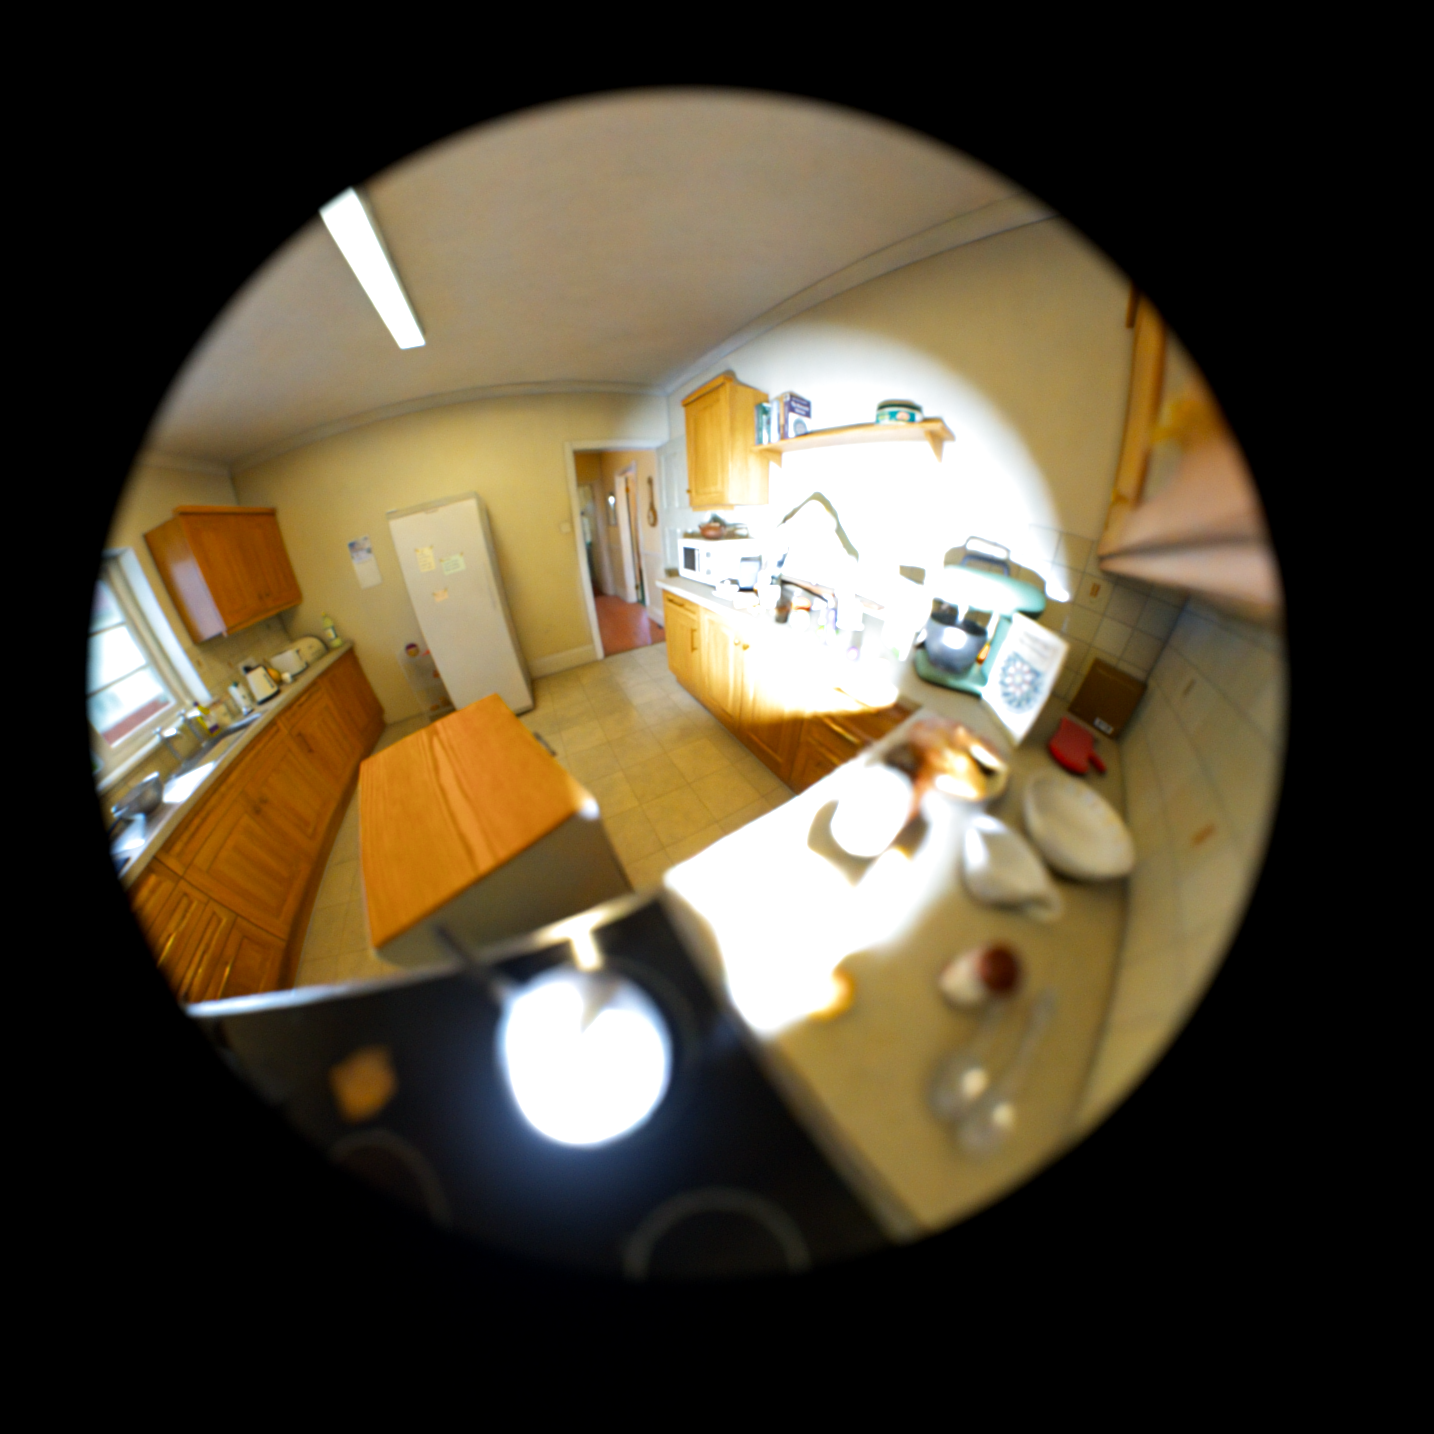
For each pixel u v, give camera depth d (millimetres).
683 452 2078
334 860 1028
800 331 982
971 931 258
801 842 437
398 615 1940
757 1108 148
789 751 1407
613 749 1955
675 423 2240
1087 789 307
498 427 1707
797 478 1454
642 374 1790
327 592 1507
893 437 875
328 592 1512
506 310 767
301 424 793
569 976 223
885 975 248
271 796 742
